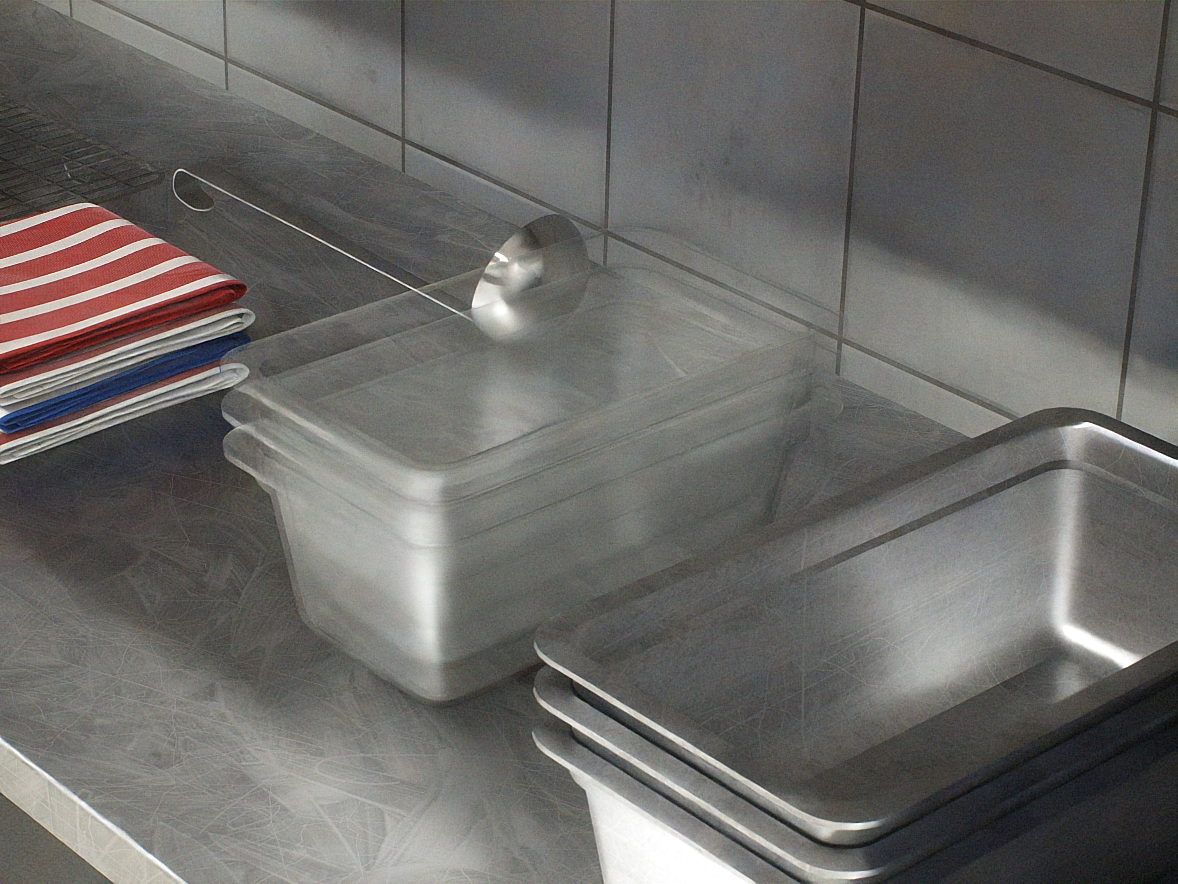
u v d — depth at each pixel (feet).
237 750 4.270
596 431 5.211
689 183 5.779
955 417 5.411
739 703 3.928
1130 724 3.652
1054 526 4.286
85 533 4.834
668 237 5.873
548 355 5.486
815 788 3.977
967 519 4.160
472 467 5.077
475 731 4.331
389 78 6.421
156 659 4.488
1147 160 4.901
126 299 5.192
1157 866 3.968
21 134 6.282
